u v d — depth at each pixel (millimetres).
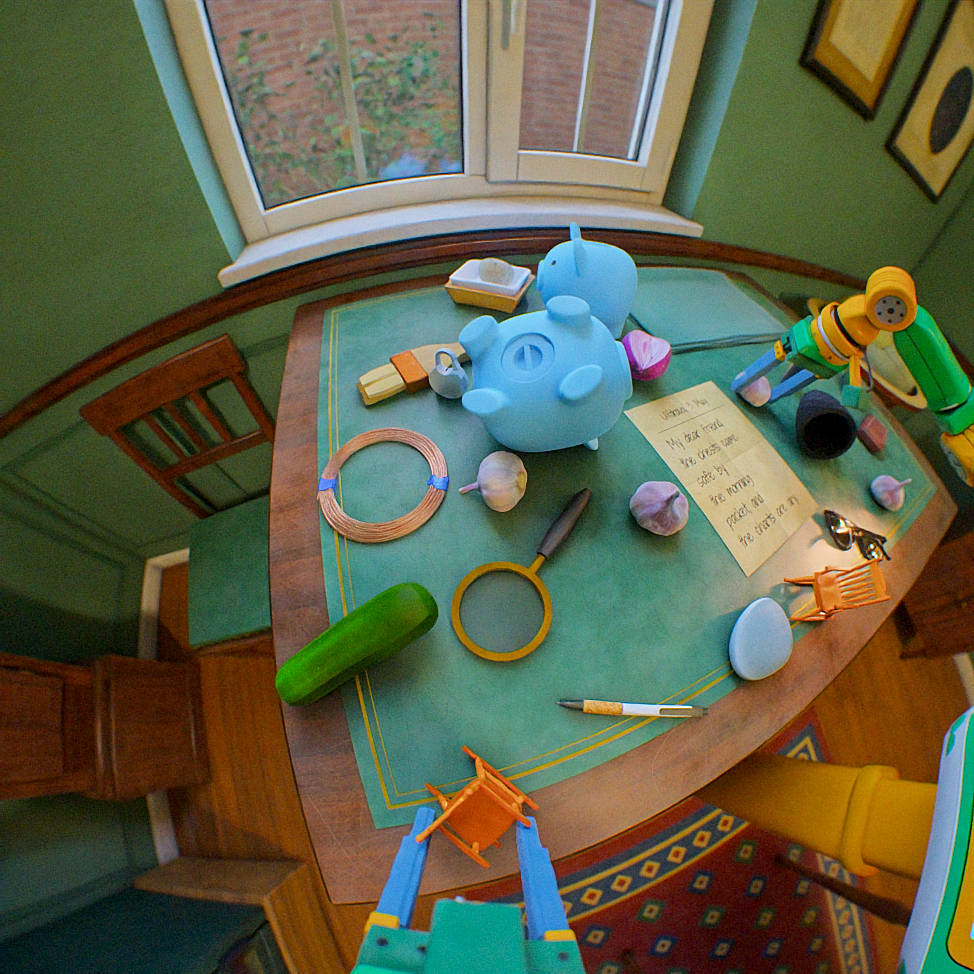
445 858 168
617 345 273
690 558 294
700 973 371
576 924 549
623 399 272
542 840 176
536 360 264
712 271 629
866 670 892
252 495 978
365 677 239
